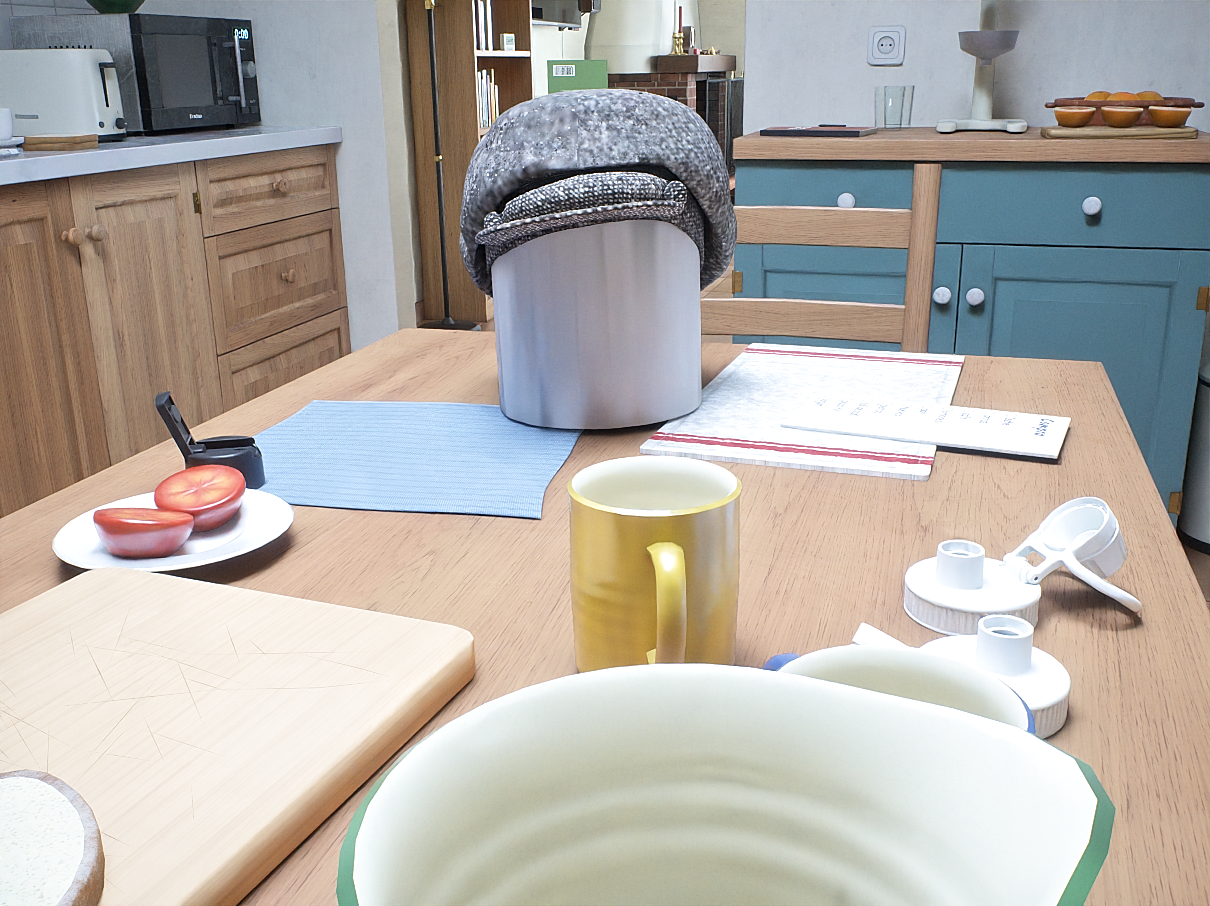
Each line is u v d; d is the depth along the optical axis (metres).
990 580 0.637
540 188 0.895
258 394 2.917
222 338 2.753
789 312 1.586
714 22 8.020
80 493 0.843
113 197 2.364
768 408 1.012
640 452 0.914
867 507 0.797
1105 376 1.119
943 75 2.733
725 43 8.042
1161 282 2.290
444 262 4.872
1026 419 0.959
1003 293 2.379
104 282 2.357
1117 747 0.515
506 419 1.001
